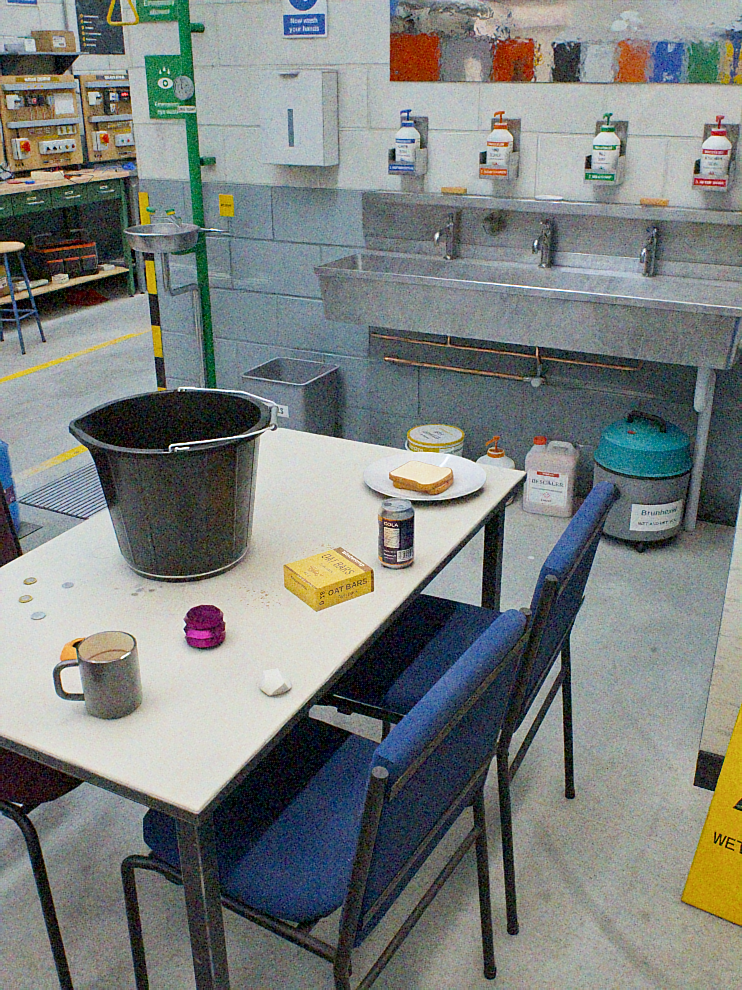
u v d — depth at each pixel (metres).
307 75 3.550
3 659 1.465
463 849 1.621
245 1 3.688
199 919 1.307
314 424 3.961
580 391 3.647
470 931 1.899
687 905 1.953
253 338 4.254
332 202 3.833
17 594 1.648
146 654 1.477
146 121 4.094
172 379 4.557
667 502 3.282
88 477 4.022
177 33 3.873
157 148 4.120
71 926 1.912
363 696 1.858
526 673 1.645
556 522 3.612
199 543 1.644
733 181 3.137
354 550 1.793
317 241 3.929
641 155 3.238
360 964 1.830
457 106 3.464
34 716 1.336
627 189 3.300
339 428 4.219
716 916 1.926
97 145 7.035
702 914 1.931
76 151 6.925
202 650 1.487
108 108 7.061
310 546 1.809
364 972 1.813
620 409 3.600
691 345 2.992
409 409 4.021
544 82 3.296
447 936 1.889
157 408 1.807
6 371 5.465
